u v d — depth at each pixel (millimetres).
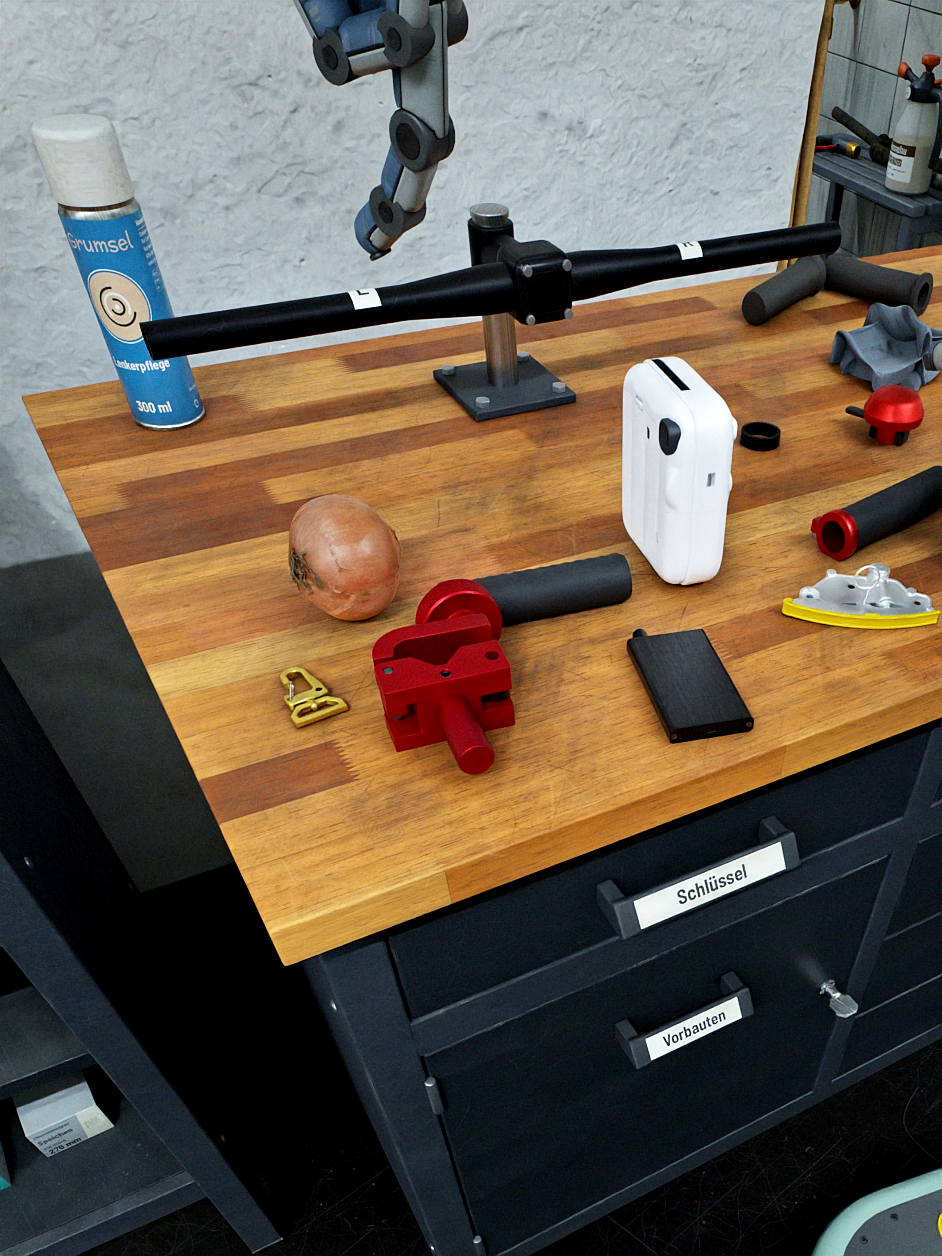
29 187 936
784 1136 1382
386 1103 706
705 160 1248
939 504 764
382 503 752
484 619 581
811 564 726
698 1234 1287
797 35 1186
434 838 534
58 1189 1052
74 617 1266
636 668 630
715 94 1190
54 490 1149
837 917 871
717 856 702
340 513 598
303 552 603
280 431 816
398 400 862
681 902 656
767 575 714
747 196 1315
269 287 1099
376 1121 1007
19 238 963
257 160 1005
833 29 2938
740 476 805
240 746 573
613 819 563
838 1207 1319
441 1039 686
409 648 572
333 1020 886
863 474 816
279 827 533
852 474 815
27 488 1133
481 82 1053
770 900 786
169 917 1579
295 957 510
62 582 1223
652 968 768
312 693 596
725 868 664
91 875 1045
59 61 874
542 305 754
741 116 1226
